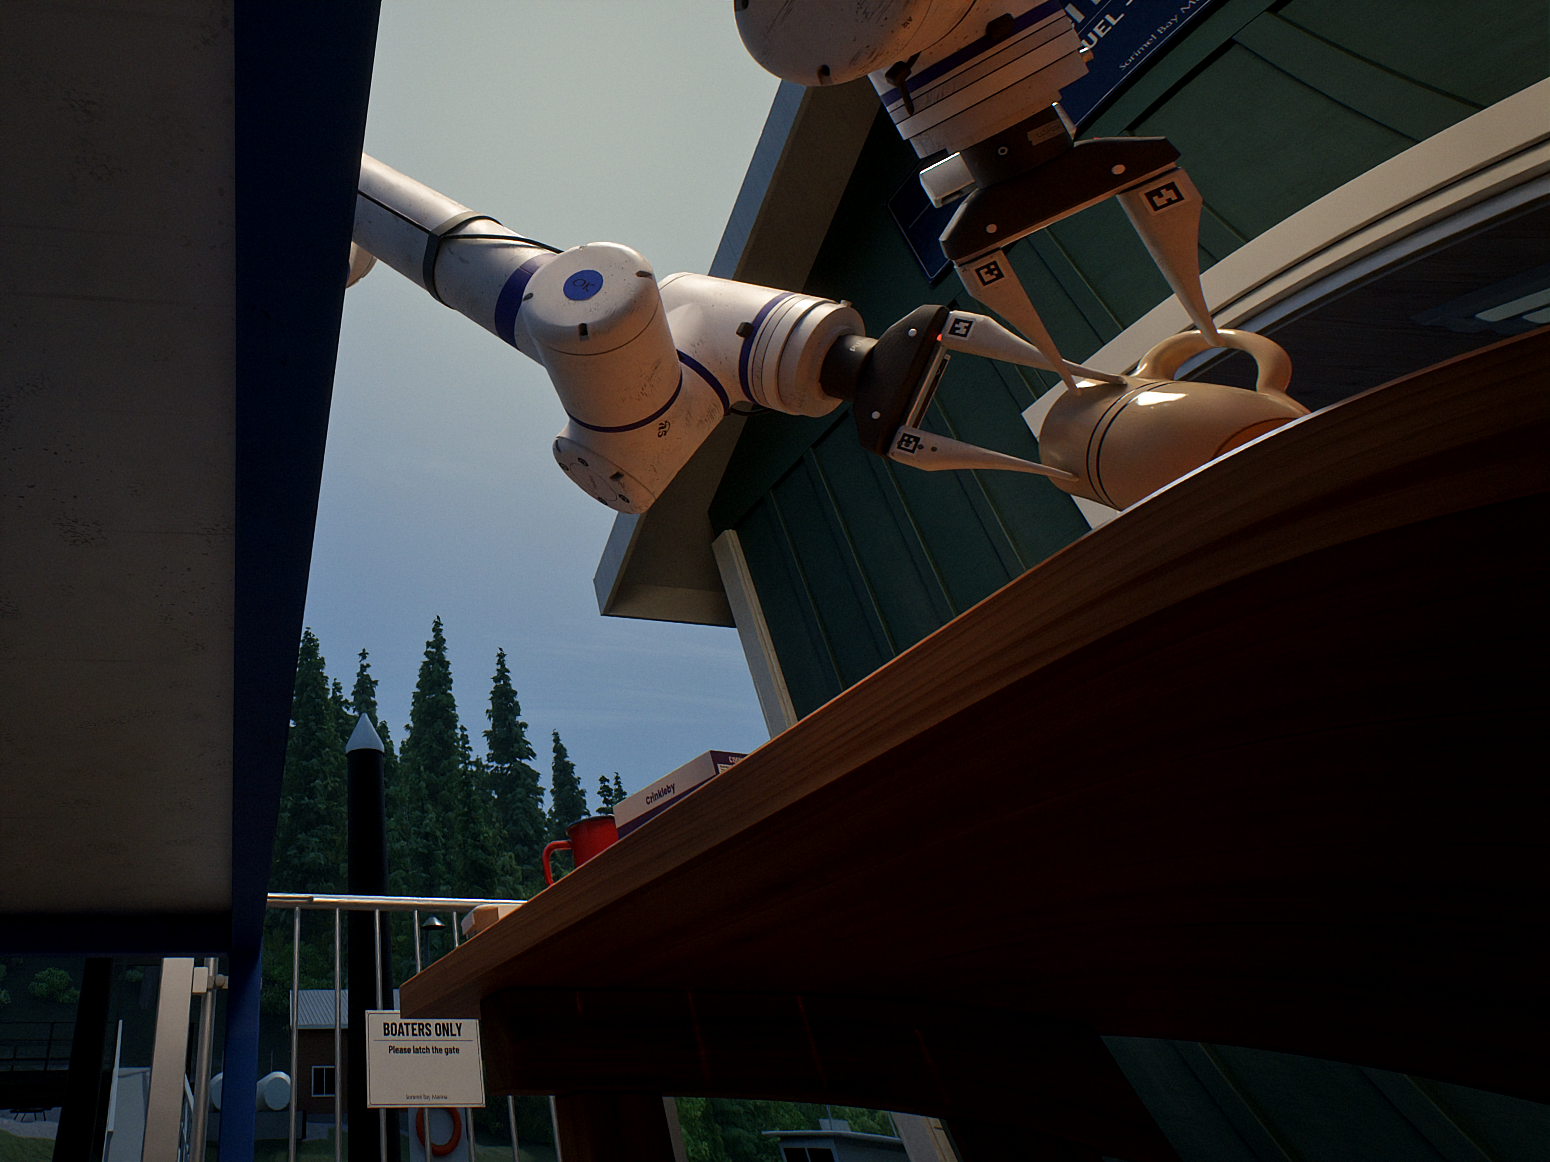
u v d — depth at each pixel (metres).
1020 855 0.618
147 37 0.190
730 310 0.809
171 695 0.448
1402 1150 1.824
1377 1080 1.809
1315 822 0.523
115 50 0.192
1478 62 1.822
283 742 0.426
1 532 0.333
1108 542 0.370
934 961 0.919
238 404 0.240
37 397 0.276
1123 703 0.420
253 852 0.565
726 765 0.781
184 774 0.534
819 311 0.763
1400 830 0.516
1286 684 0.397
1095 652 0.379
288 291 0.209
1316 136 1.942
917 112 0.609
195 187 0.218
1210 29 2.116
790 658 3.180
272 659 0.358
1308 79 1.957
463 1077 2.373
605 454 0.787
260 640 0.345
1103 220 2.266
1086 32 2.341
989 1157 1.072
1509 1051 0.841
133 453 0.298
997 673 0.410
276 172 0.184
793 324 0.763
